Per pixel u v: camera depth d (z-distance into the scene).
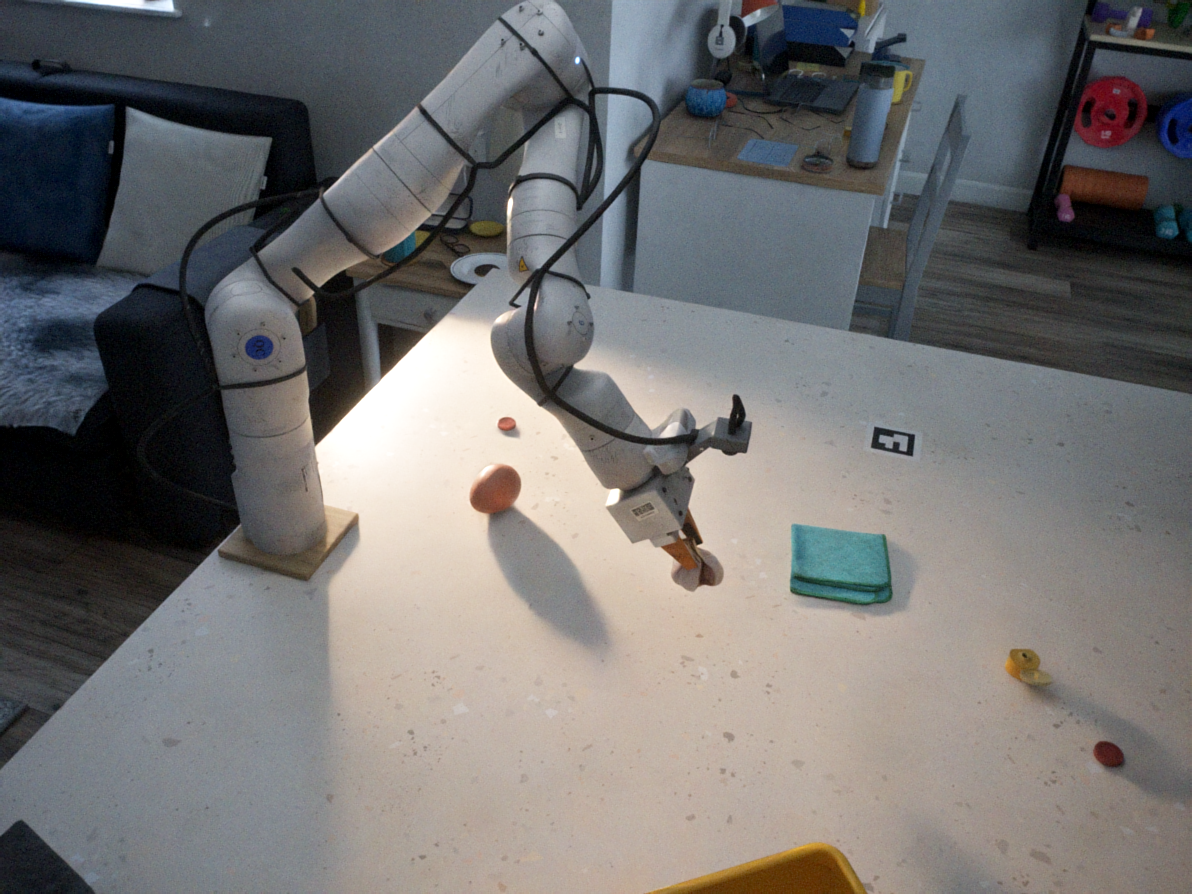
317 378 2.464
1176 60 3.869
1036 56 4.035
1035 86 4.095
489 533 1.263
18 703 1.955
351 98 2.620
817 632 1.138
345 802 0.934
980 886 0.883
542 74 1.009
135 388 2.048
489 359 1.619
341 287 2.573
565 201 0.989
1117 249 4.060
